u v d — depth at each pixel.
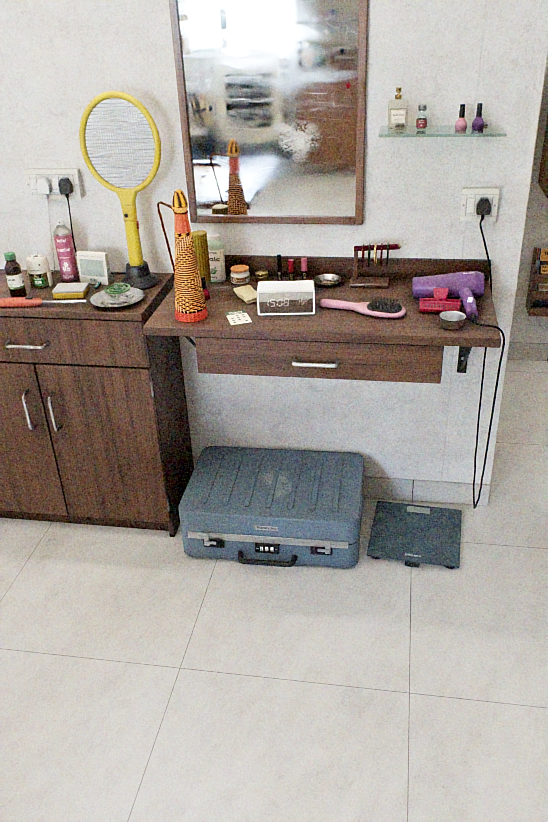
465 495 2.506
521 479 2.638
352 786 1.672
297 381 2.401
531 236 3.146
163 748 1.772
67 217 2.241
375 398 2.386
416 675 1.927
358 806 1.632
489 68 1.857
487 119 1.917
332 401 2.418
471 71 1.867
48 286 2.211
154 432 2.207
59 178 2.151
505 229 2.051
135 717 1.849
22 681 1.957
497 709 1.831
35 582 2.277
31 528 2.503
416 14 1.823
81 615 2.152
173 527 2.417
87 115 1.966
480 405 2.241
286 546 2.251
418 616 2.101
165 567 2.314
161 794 1.673
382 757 1.731
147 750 1.769
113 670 1.977
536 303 3.234
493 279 2.127
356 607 2.140
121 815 1.634
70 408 2.212
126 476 2.310
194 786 1.686
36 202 2.232
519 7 1.781
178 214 1.824
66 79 2.036
